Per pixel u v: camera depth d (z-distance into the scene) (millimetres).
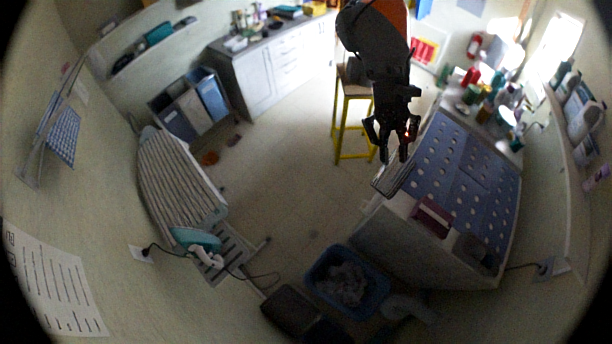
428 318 790
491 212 643
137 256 469
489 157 802
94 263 248
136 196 803
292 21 1866
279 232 1605
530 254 451
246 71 1743
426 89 2578
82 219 300
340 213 1683
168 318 357
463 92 1093
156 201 821
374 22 310
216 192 875
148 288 397
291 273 1413
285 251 1515
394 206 713
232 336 530
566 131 358
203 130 1949
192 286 655
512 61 1323
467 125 937
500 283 540
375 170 1897
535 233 492
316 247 1529
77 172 381
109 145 794
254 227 1628
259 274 1404
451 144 855
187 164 936
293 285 1309
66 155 258
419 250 752
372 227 959
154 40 1090
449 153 827
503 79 875
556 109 435
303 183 1850
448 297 888
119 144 964
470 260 517
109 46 903
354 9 328
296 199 1766
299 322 843
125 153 994
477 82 1048
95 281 209
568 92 374
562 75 434
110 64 1000
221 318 603
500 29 1454
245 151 2060
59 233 172
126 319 212
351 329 1126
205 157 1975
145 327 246
